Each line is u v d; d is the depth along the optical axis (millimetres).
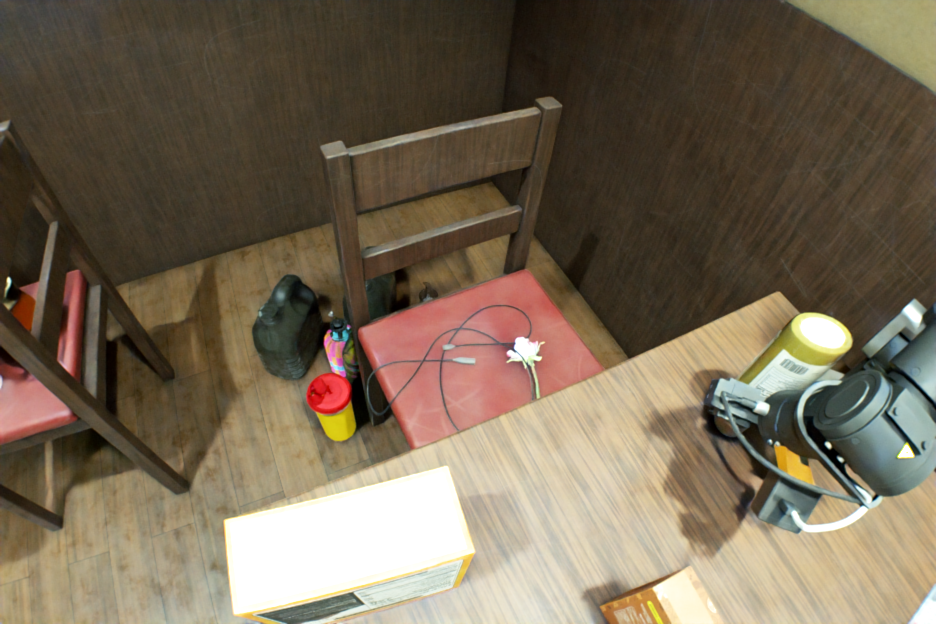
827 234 801
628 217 1315
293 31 1236
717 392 427
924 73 566
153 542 1094
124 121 1200
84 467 1189
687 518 482
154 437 1263
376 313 1359
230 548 281
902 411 259
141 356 1417
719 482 508
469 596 430
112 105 1152
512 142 796
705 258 1104
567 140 1454
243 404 1347
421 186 778
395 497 309
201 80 1222
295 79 1345
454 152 756
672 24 956
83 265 971
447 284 1661
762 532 473
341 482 490
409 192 776
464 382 885
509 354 917
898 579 435
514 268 1069
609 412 556
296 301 1340
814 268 847
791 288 909
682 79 990
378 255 852
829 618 415
